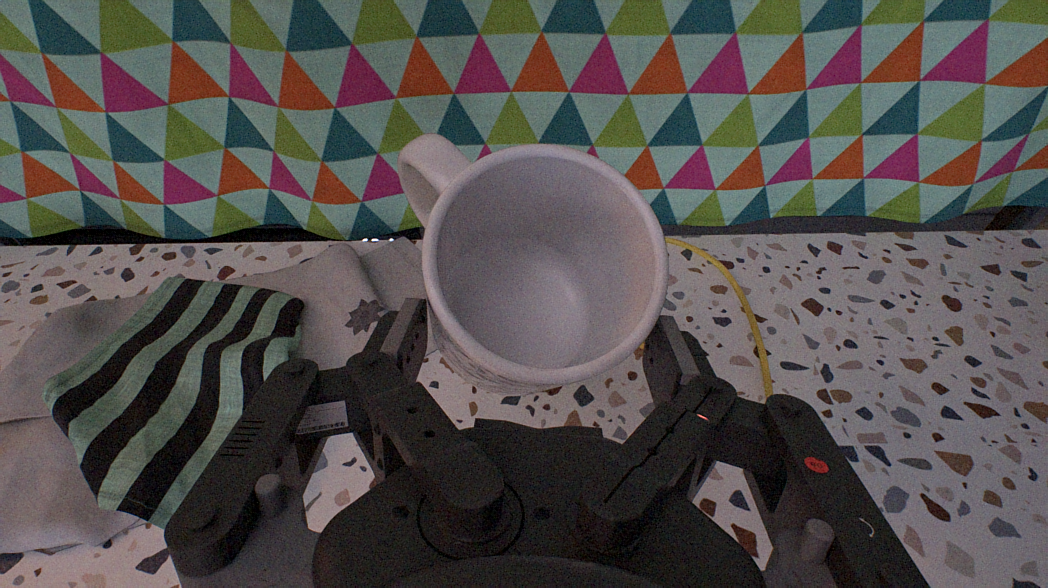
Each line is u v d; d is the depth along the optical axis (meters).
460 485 0.097
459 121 0.459
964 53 0.415
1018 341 0.427
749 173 0.484
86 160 0.485
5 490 0.337
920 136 0.468
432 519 0.101
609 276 0.220
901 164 0.490
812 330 0.440
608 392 0.406
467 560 0.067
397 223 0.533
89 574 0.329
